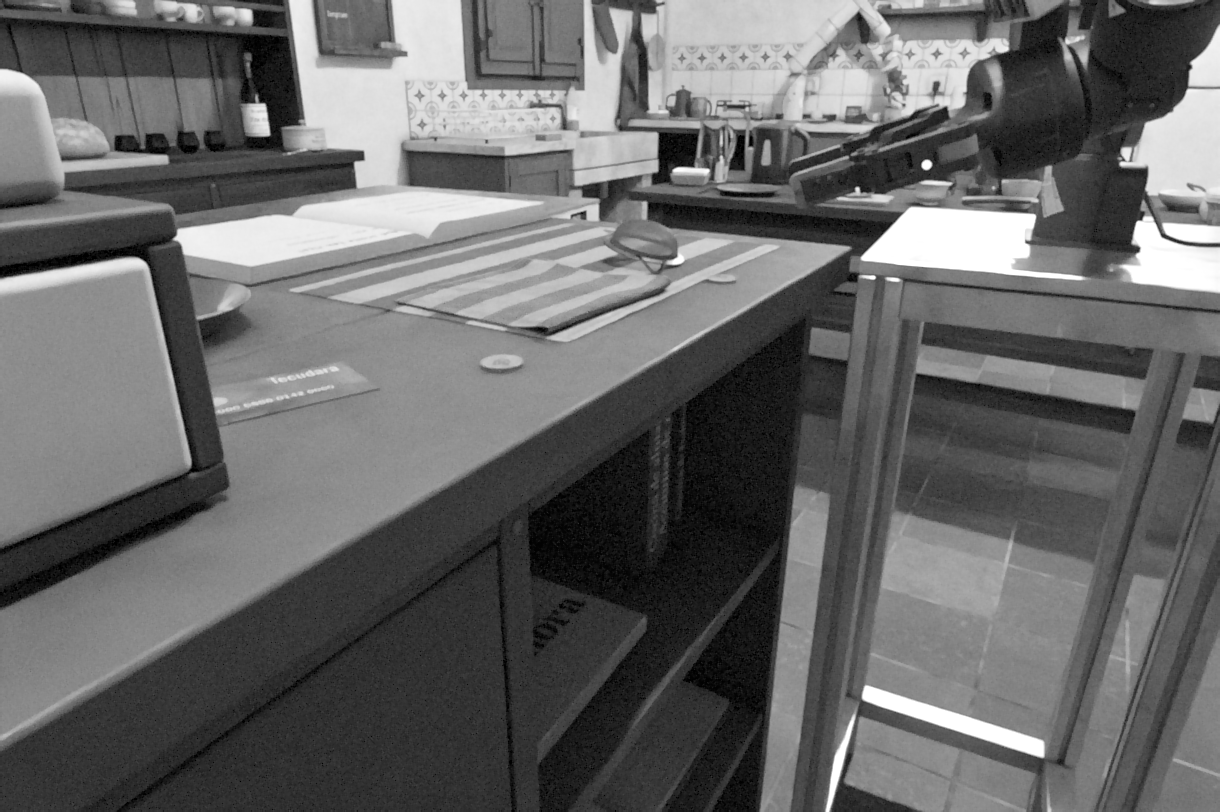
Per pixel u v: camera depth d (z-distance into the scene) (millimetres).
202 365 274
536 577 765
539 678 634
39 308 223
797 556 1909
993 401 2213
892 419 1094
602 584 785
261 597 242
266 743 288
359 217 830
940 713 1240
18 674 206
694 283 620
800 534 2004
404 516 291
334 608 270
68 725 198
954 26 4129
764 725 975
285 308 551
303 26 2796
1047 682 1505
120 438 250
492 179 3124
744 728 942
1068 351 1977
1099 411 2077
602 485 785
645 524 771
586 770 571
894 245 772
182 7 2257
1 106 234
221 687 236
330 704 312
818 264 697
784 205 2278
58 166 252
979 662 1557
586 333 494
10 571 234
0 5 2019
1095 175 742
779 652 1583
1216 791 1272
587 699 630
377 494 299
